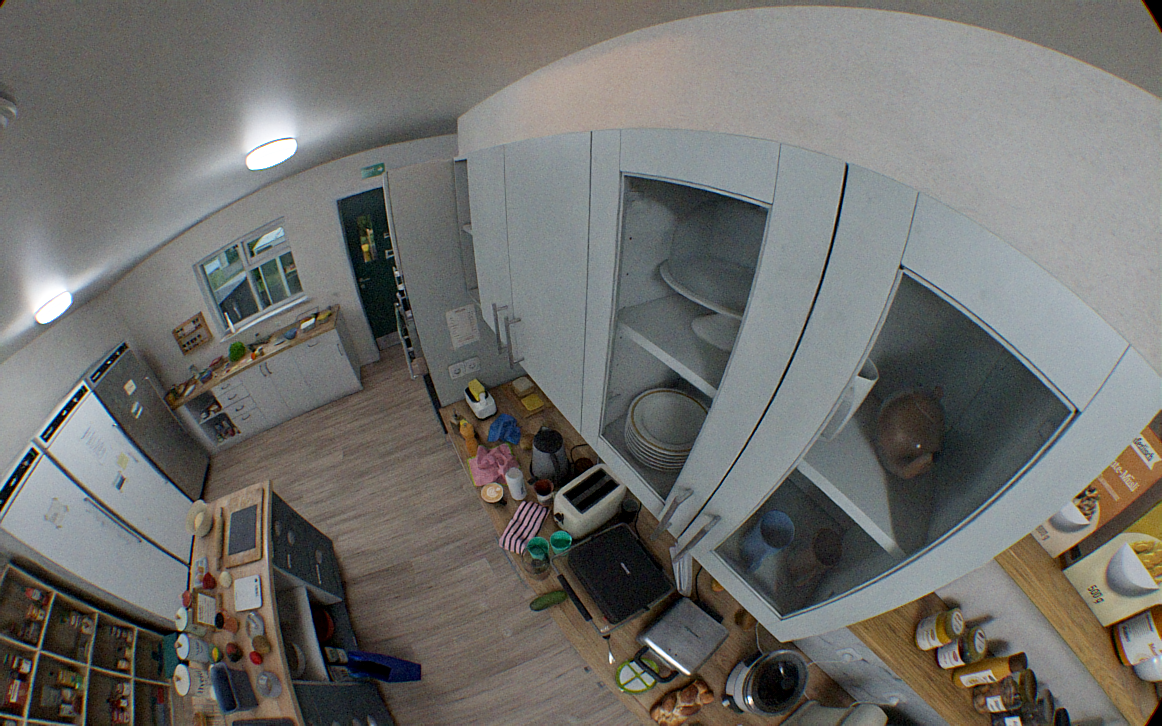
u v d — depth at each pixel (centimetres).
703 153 23.3
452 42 44.5
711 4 23.9
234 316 285.7
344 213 240.5
